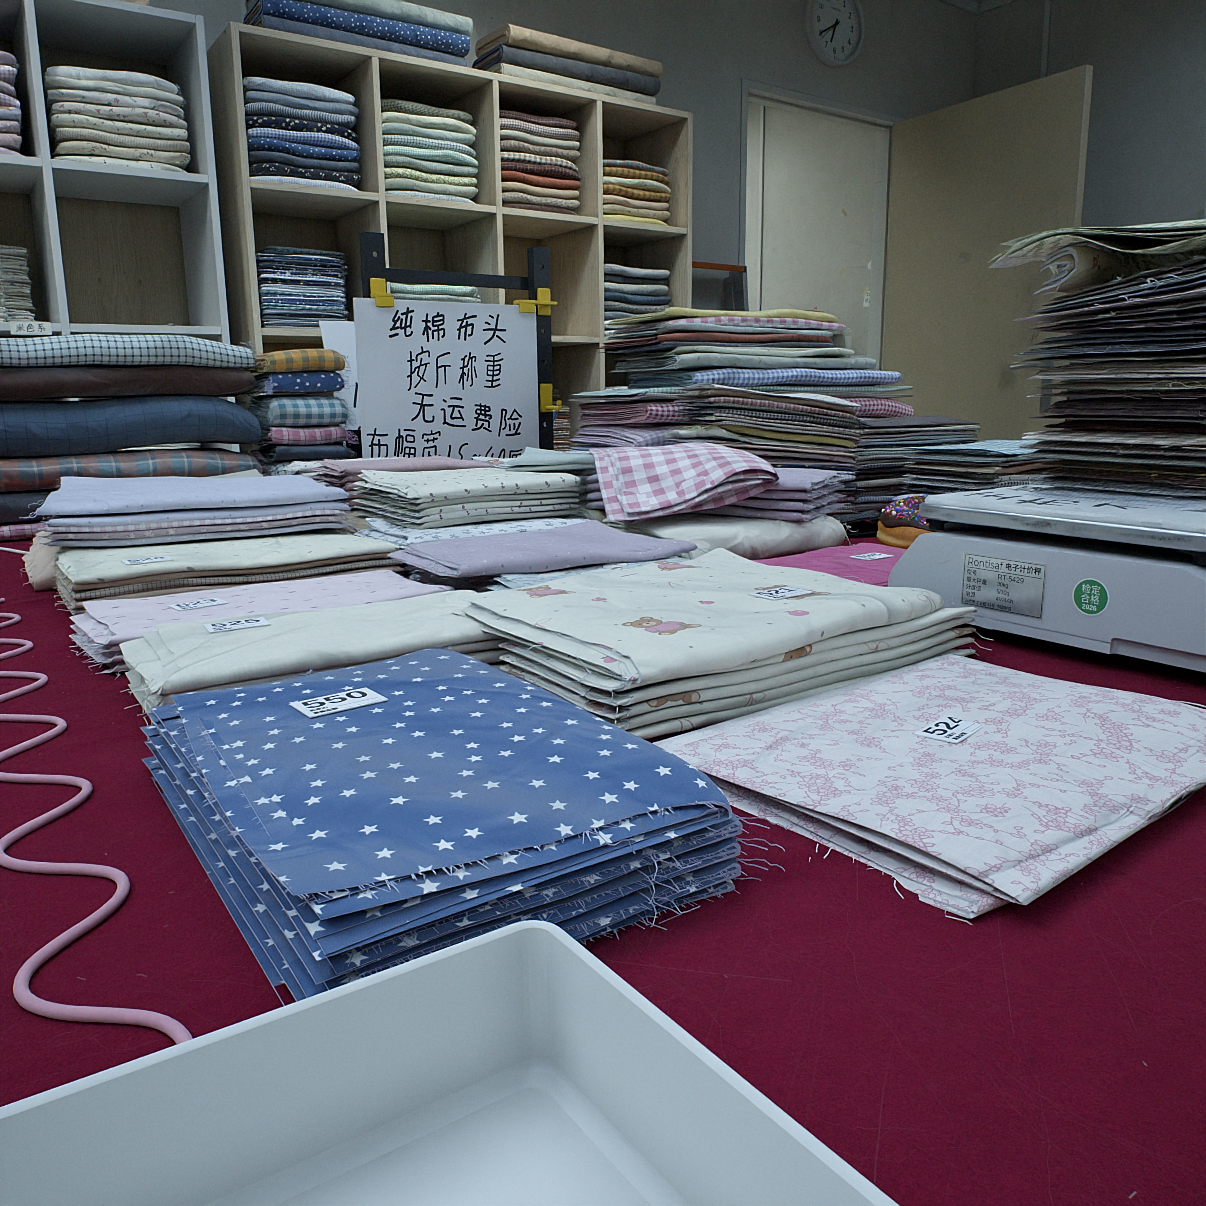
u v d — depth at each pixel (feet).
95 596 2.350
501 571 2.351
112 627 2.016
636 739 1.191
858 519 3.639
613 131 10.218
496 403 4.889
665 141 10.076
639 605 1.828
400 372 4.566
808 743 1.425
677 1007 0.871
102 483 3.064
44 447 3.830
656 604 1.836
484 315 4.766
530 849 0.944
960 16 13.513
